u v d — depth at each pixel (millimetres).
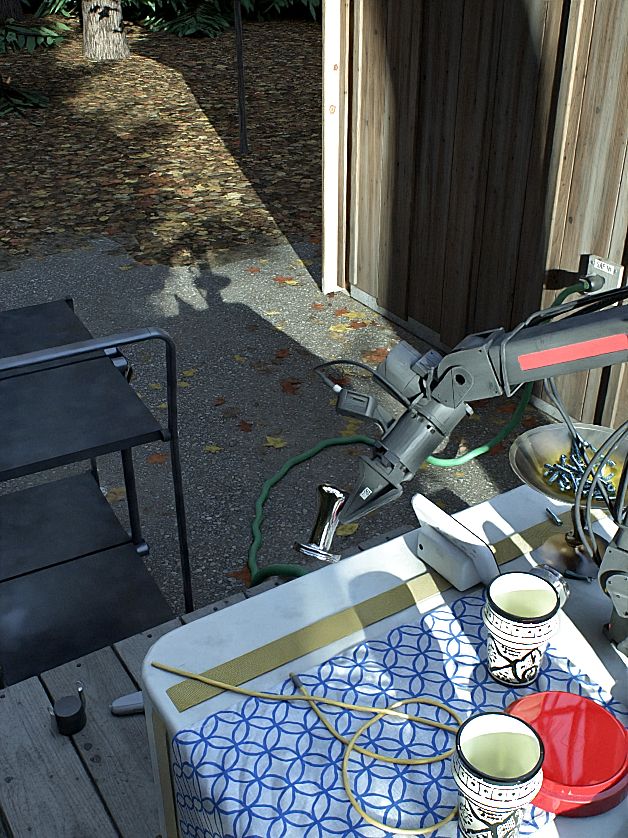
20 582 2474
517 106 3315
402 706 1040
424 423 1109
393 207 4109
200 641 1130
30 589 2450
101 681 1782
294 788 949
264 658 1102
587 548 1079
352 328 4299
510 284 3602
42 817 1528
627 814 924
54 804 1549
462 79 3515
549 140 3231
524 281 3531
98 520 2707
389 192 4103
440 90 3637
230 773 964
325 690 1061
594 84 3003
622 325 935
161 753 1078
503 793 827
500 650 1037
